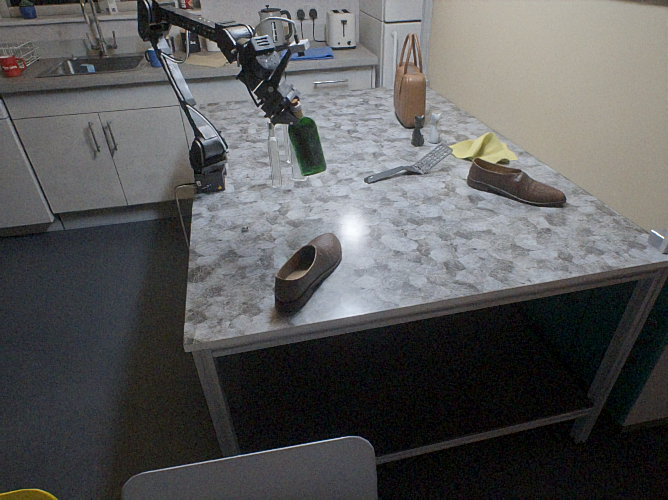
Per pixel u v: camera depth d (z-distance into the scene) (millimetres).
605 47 1239
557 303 1800
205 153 1355
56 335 2078
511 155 1614
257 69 1001
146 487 675
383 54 2516
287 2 2856
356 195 1412
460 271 1079
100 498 1459
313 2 2883
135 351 1982
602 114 1284
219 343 924
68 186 2642
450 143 1739
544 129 1537
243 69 1021
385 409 1433
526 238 1187
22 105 2362
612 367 1326
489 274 1067
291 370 1574
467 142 1669
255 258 1148
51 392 1813
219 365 1902
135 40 2797
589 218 1260
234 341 930
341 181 1496
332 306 990
